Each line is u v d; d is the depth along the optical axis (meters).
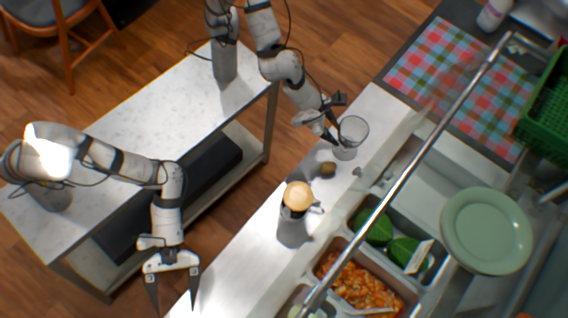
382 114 1.594
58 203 1.413
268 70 1.181
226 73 1.683
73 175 1.521
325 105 1.299
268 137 2.164
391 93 1.638
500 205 0.866
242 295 1.286
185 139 1.615
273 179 2.410
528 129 0.909
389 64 1.695
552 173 1.492
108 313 2.053
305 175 1.466
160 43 2.738
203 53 1.787
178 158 1.581
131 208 2.016
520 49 1.765
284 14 2.922
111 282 1.968
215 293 1.282
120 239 1.952
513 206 0.860
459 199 0.859
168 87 1.704
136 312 2.065
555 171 1.478
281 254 1.347
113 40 2.718
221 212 2.306
